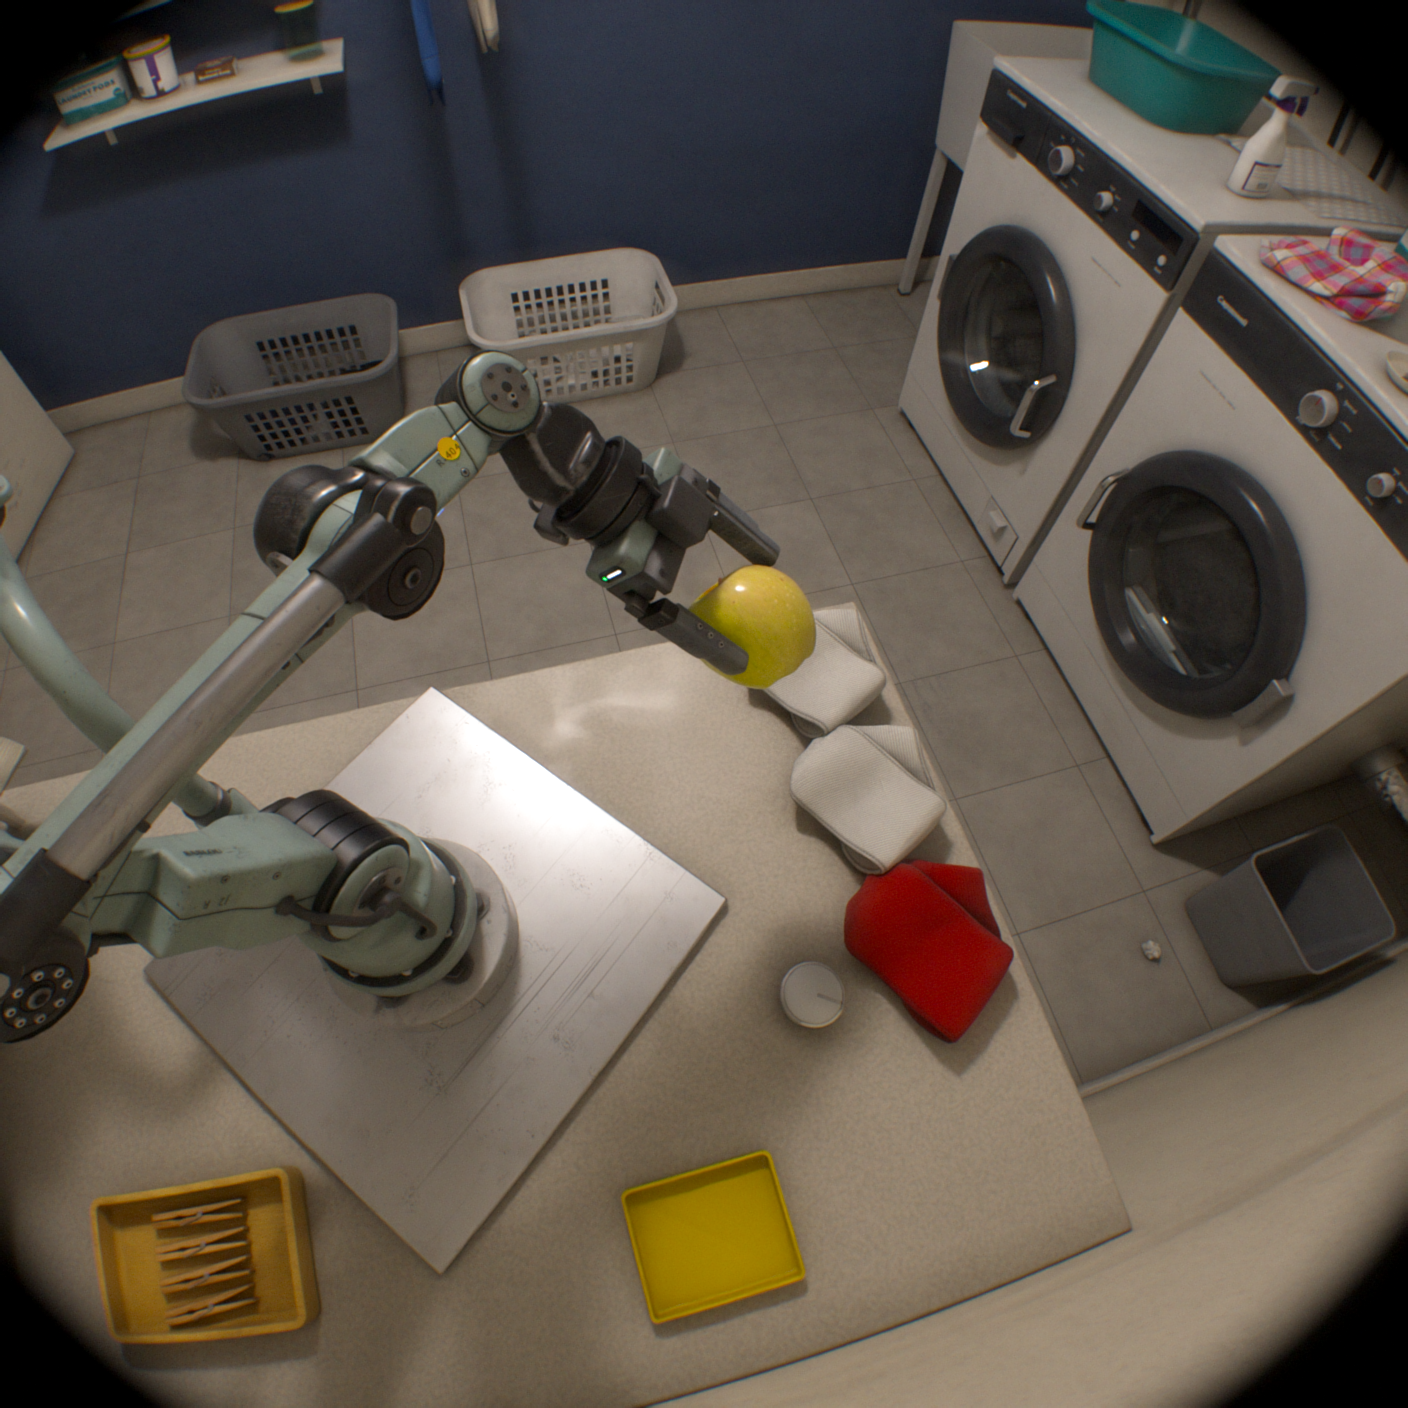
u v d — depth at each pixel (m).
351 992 0.544
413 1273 0.500
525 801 0.669
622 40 1.757
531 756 0.702
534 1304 0.494
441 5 1.581
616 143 1.984
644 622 0.411
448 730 0.702
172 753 0.226
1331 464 0.998
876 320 2.494
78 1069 0.555
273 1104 0.543
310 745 0.704
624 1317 0.491
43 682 0.404
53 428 2.048
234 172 1.762
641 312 2.331
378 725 0.715
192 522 2.015
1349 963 1.474
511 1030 0.576
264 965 0.594
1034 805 1.651
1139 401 1.337
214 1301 0.469
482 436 0.345
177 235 1.845
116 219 1.752
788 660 0.454
